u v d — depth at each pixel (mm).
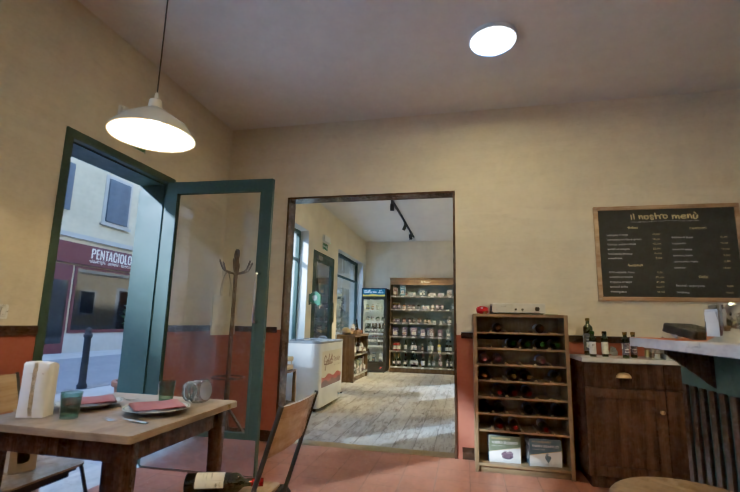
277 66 3553
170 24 3076
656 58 3327
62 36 2751
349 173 4387
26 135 2516
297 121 4524
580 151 3923
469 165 4128
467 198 4079
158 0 2846
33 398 1652
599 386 3191
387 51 3322
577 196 3864
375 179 4314
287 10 2909
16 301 2448
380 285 10949
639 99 3886
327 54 3377
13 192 2439
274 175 4572
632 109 3885
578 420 3402
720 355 1338
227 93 3997
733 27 2967
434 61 3434
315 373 5516
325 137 4514
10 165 2425
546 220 3889
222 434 2028
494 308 3616
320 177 4451
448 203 7448
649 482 1086
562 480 3257
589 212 3820
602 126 3917
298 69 3588
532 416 3389
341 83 3783
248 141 4712
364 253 10987
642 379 3138
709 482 1762
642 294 3609
